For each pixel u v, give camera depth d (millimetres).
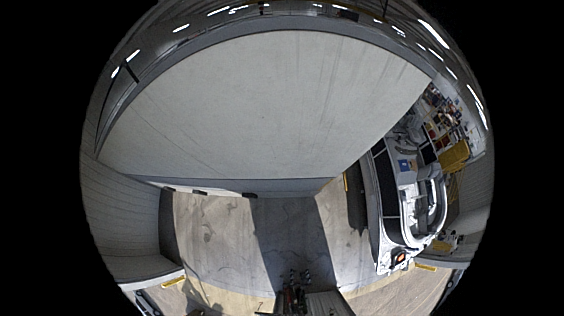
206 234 3076
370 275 2344
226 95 343
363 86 302
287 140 636
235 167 1019
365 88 308
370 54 192
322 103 396
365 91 319
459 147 1221
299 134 585
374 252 2064
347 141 638
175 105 323
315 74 288
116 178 1284
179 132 487
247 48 205
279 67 269
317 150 746
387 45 142
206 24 3647
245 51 213
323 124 510
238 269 2686
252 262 2794
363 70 248
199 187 2196
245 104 393
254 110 426
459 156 1252
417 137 2261
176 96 287
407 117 2524
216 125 485
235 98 362
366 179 2795
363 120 462
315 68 269
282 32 173
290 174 1234
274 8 4793
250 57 232
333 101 383
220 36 152
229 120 465
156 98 253
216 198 3517
